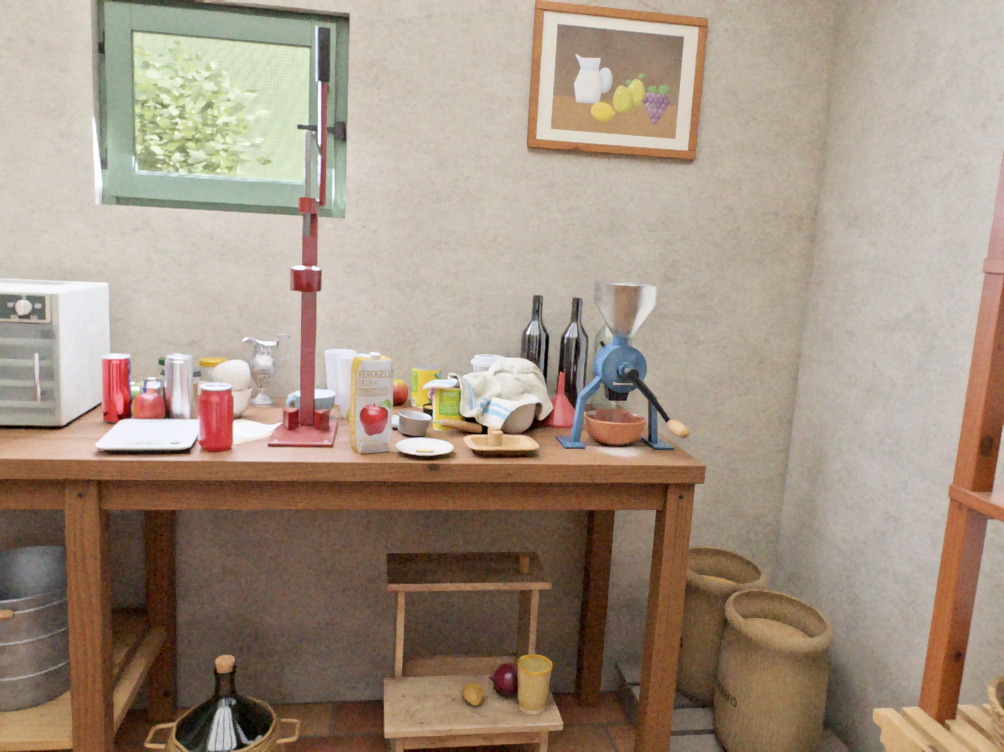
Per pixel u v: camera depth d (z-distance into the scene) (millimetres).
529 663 1836
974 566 1206
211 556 2095
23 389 1755
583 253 2112
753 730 1802
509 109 2020
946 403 1678
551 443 1726
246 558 2110
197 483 1500
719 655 2041
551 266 2104
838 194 2097
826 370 2127
